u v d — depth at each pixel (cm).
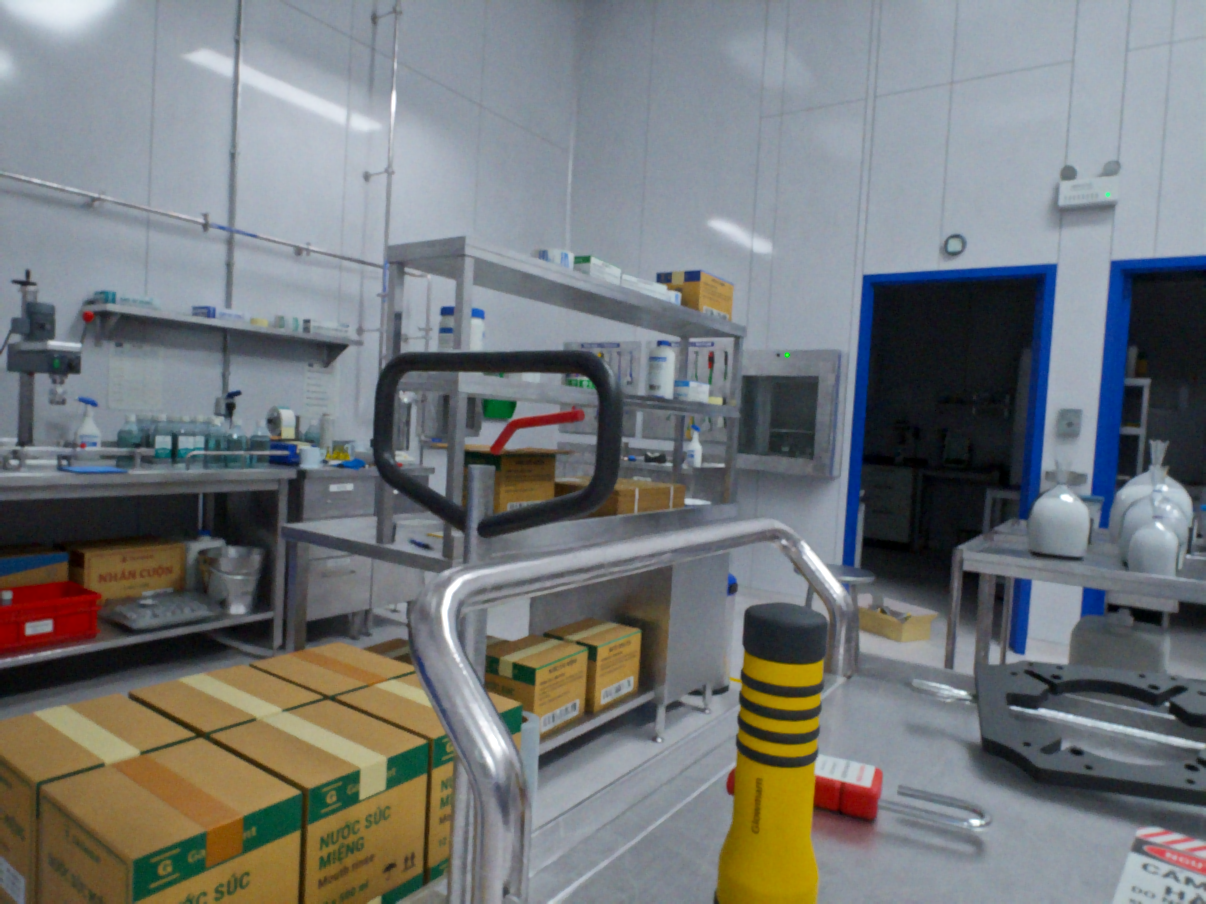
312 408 428.9
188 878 95.3
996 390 800.4
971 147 438.2
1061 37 412.6
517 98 546.3
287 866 106.9
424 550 192.0
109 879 93.0
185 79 360.5
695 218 539.2
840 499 481.6
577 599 296.1
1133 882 39.5
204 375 378.4
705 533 61.8
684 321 269.8
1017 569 183.4
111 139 336.9
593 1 588.7
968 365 815.6
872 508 812.0
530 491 257.3
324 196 425.7
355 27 433.8
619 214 575.5
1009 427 793.6
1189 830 45.5
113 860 92.4
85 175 329.7
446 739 131.1
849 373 478.2
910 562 728.2
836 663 72.3
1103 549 215.1
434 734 130.2
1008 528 267.5
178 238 363.4
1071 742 58.4
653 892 36.6
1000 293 798.0
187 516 376.5
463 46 501.1
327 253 418.4
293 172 409.4
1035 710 58.8
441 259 186.3
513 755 33.9
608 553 50.3
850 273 477.7
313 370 427.7
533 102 560.4
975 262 437.3
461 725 34.0
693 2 539.7
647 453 511.5
